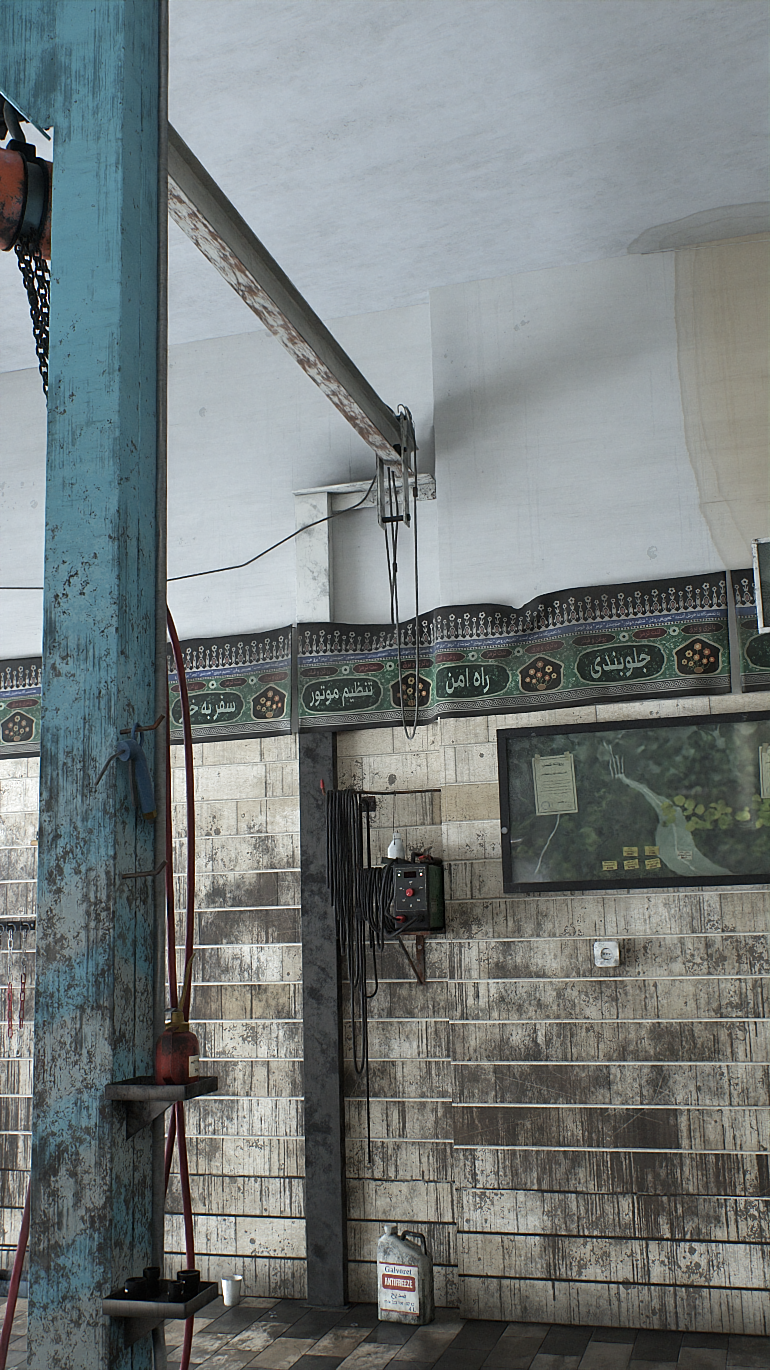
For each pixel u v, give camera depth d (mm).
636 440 4819
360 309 5331
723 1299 4221
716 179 4463
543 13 3620
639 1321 4281
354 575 5177
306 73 3846
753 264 4807
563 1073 4485
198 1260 4859
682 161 4350
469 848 4714
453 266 5003
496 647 4813
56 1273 1941
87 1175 1954
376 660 4996
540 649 4764
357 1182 4741
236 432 5440
